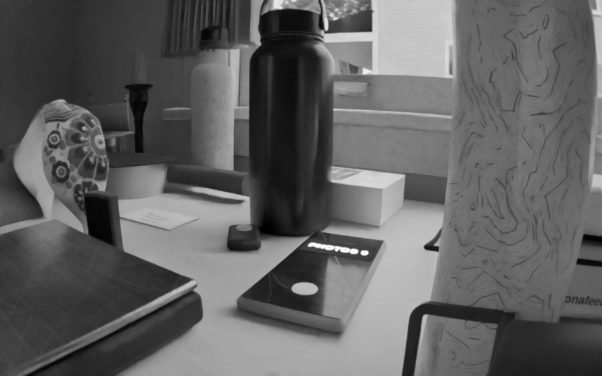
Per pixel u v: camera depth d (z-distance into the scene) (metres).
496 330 0.123
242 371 0.173
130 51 0.867
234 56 0.743
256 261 0.315
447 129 0.502
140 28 0.836
